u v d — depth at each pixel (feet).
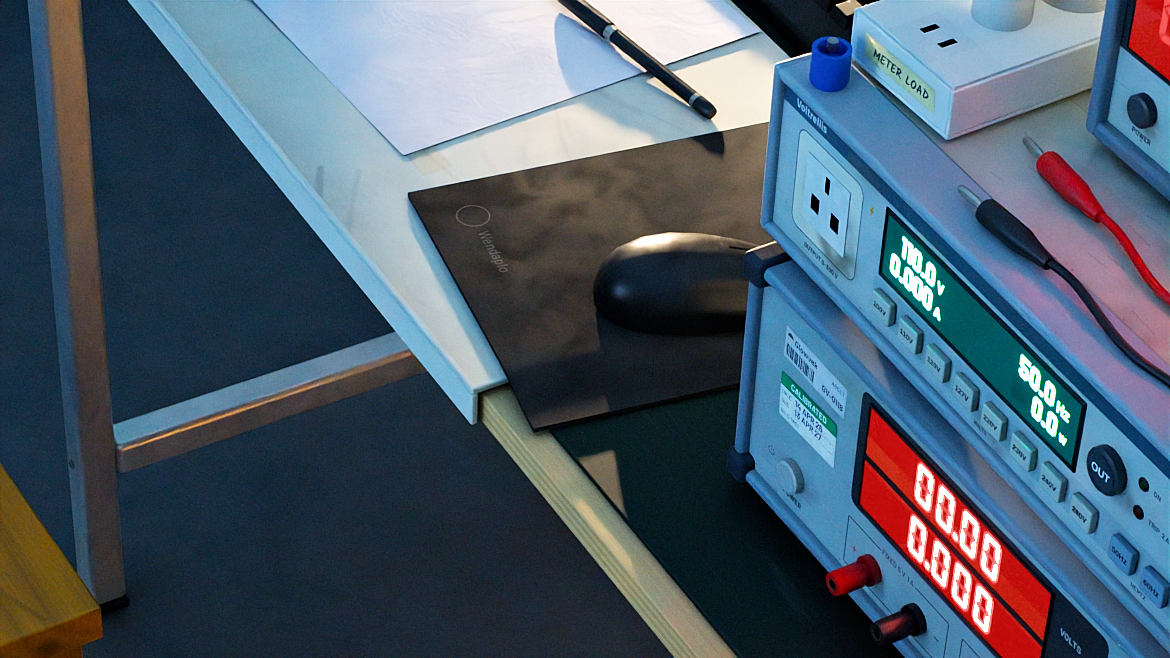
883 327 4.724
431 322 5.493
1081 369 4.264
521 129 5.919
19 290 9.380
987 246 4.443
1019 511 4.527
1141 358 4.254
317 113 5.931
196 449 8.894
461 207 5.720
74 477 8.130
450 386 5.443
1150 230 4.492
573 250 5.639
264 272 9.488
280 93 5.974
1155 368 4.240
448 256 5.613
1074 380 4.310
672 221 5.714
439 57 6.074
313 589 8.499
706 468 5.261
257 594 8.477
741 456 5.174
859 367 4.753
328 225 5.720
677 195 5.772
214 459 8.866
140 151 9.908
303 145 5.856
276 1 6.190
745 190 5.791
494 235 5.663
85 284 7.718
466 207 5.720
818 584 5.067
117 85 10.162
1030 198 4.536
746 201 5.766
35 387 9.062
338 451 8.911
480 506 8.766
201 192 9.765
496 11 6.193
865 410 4.806
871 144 4.611
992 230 4.444
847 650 4.960
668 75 6.015
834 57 4.668
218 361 9.177
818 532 5.057
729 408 5.375
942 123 4.606
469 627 8.416
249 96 5.963
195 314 9.330
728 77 6.070
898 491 4.783
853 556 4.979
